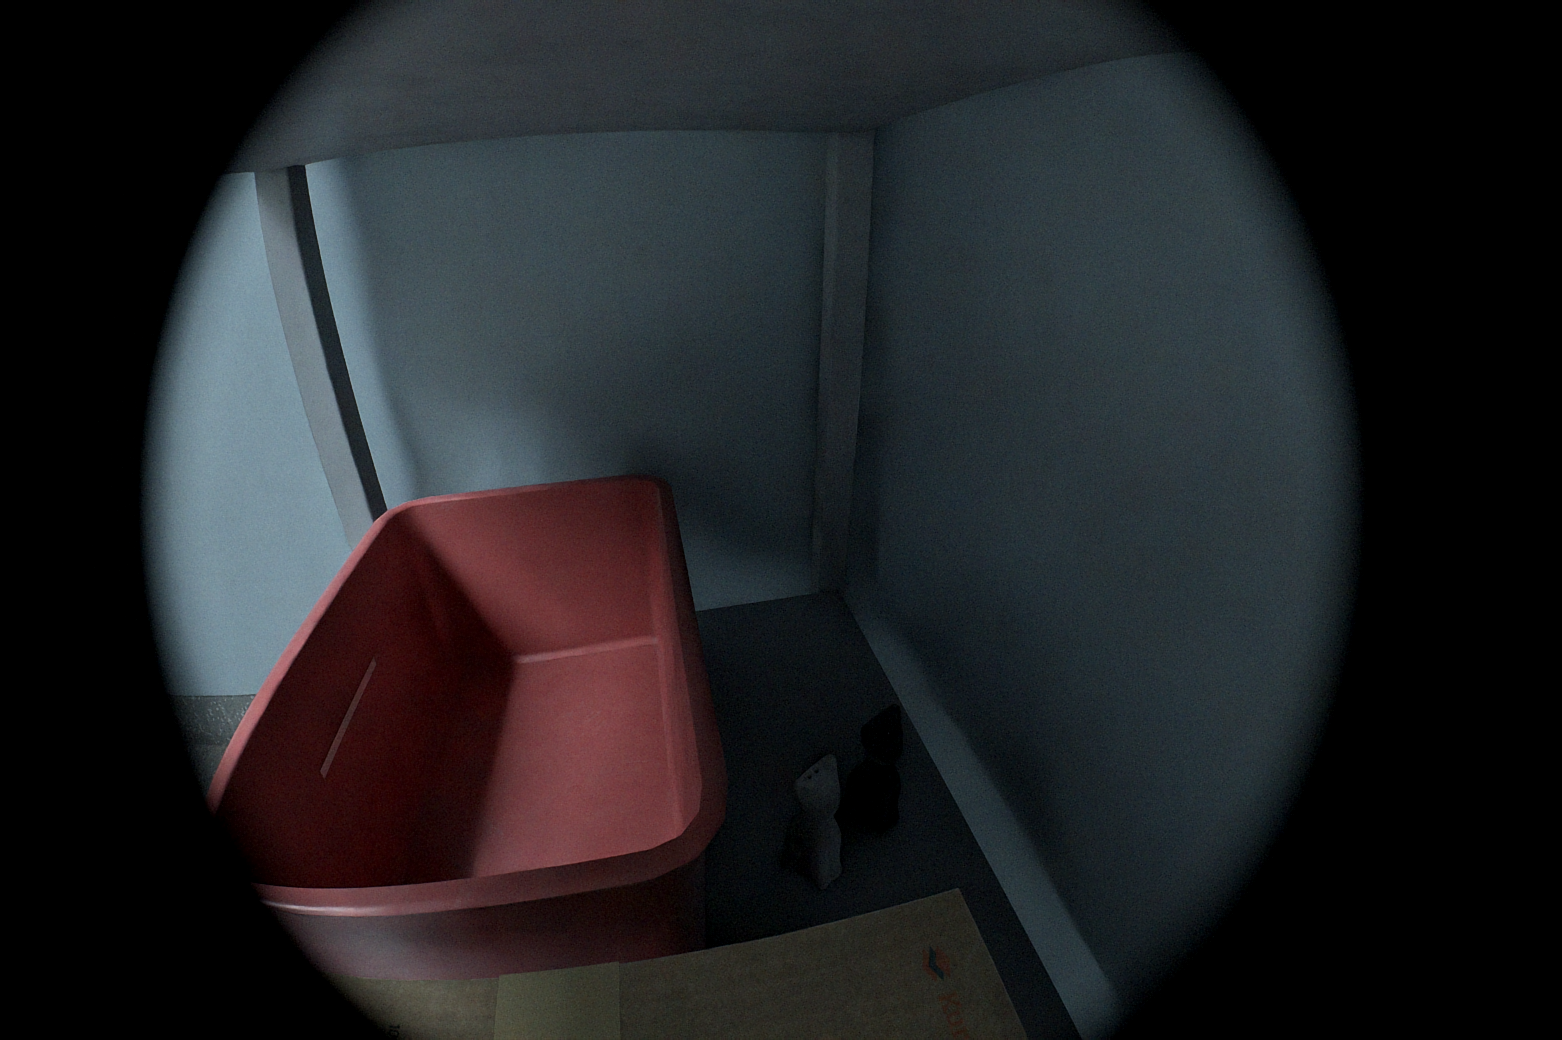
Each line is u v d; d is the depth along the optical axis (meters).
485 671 0.608
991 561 0.463
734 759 0.511
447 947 0.245
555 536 0.583
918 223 0.523
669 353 0.646
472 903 0.210
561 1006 0.178
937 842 0.433
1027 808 0.432
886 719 0.414
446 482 0.653
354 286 0.540
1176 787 0.284
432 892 0.212
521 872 0.224
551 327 0.606
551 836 0.439
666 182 0.569
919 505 0.584
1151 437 0.292
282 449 0.589
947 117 0.448
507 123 0.396
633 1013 0.178
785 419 0.713
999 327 0.420
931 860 0.420
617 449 0.682
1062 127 0.323
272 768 0.289
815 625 0.679
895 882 0.406
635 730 0.539
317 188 0.491
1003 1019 0.170
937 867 0.415
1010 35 0.209
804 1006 0.180
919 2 0.183
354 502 0.555
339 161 0.487
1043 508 0.392
